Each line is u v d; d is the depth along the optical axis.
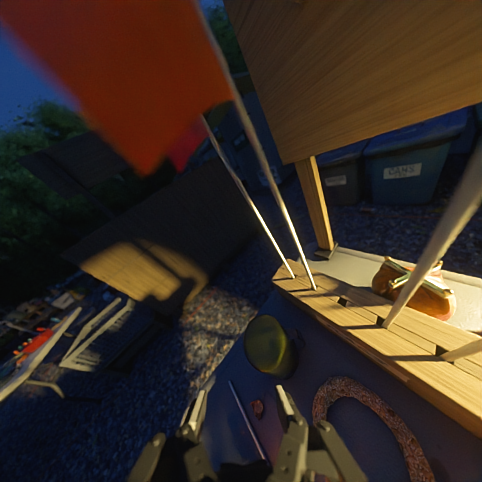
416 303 0.170
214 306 1.348
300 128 0.208
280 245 1.557
